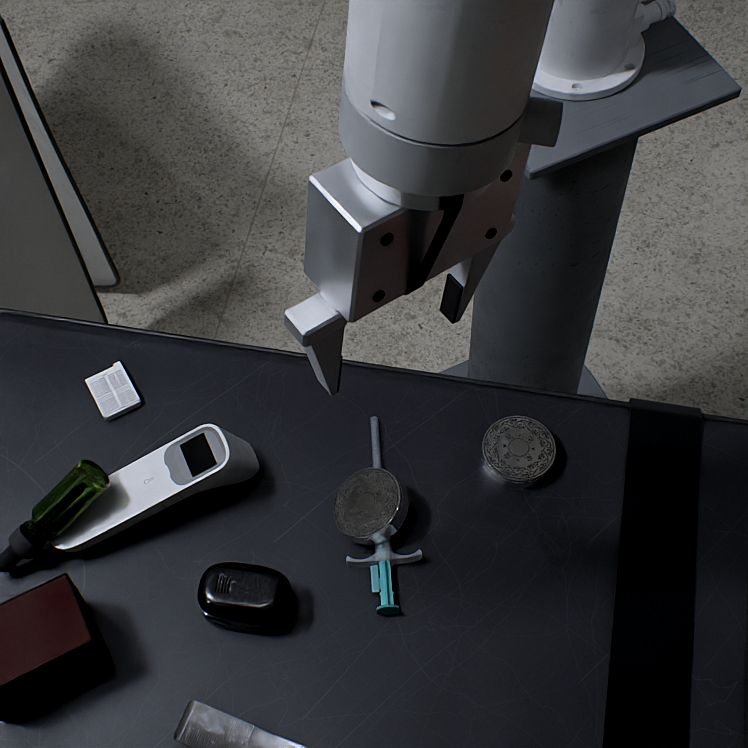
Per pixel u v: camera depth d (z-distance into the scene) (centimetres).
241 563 71.5
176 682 70.2
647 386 182.5
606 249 119.7
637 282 193.8
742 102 216.1
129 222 205.5
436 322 190.9
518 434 77.3
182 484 73.4
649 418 78.9
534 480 75.7
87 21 235.9
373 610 72.3
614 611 71.4
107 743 68.3
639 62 100.0
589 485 76.5
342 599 72.8
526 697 68.9
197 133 217.1
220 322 192.6
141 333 85.5
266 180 209.8
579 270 119.0
